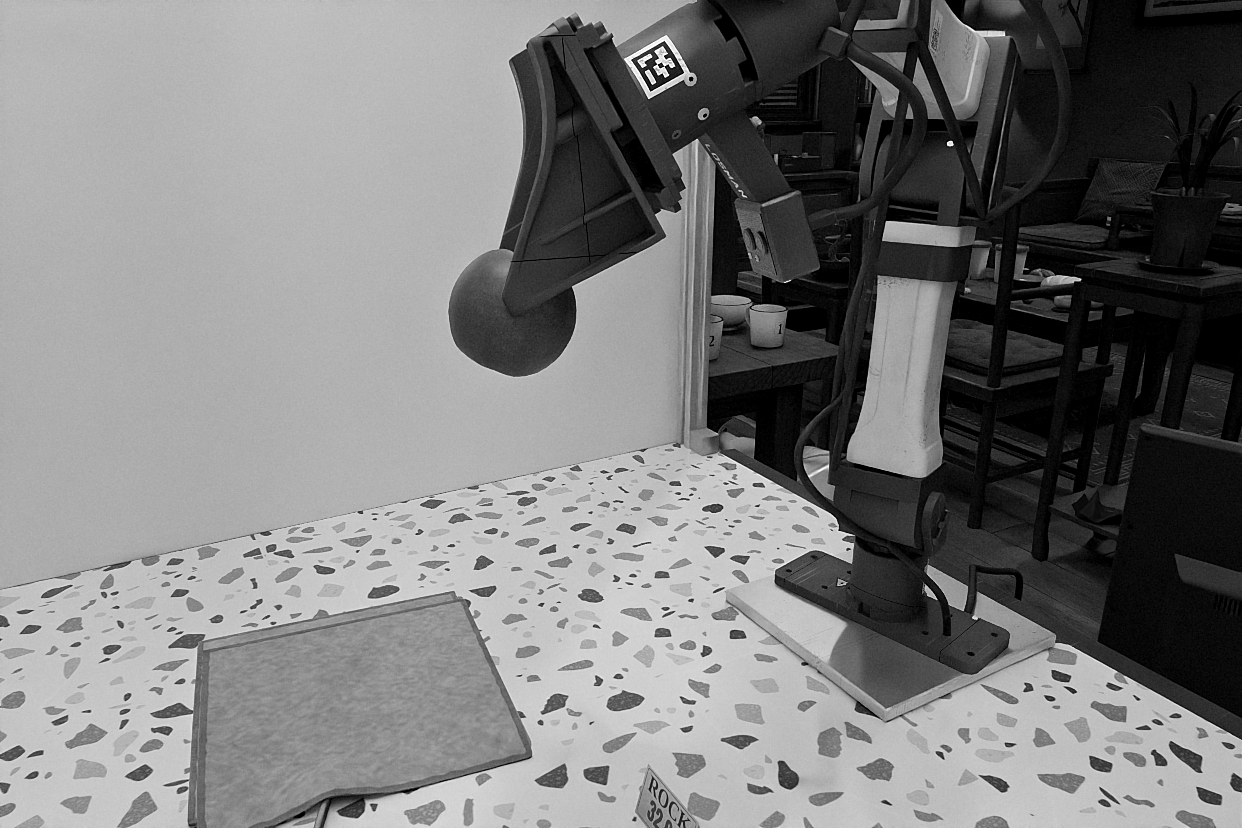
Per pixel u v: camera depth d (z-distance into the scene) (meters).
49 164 0.781
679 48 0.412
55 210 0.792
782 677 0.726
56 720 0.676
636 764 0.631
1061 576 2.290
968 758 0.637
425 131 0.935
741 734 0.661
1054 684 0.718
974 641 0.736
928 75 0.522
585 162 0.403
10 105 0.756
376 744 0.641
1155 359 3.373
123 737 0.658
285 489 0.966
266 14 0.832
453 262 0.990
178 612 0.817
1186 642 1.569
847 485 0.726
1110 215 4.744
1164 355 3.372
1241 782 0.615
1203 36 4.538
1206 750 0.645
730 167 0.447
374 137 0.911
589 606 0.827
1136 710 0.687
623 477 1.106
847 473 0.724
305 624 0.790
